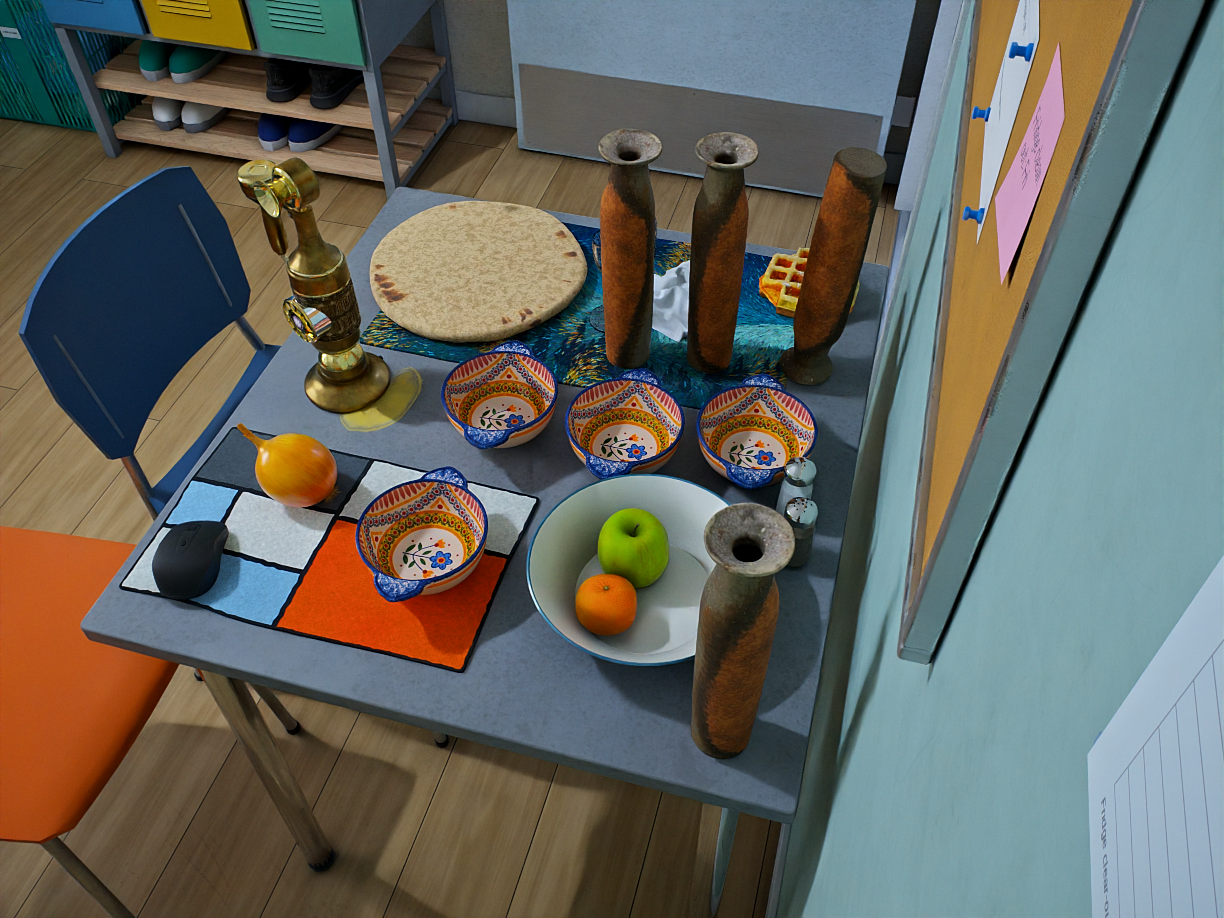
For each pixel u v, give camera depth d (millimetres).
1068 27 436
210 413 2317
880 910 533
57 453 2240
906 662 634
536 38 2739
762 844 1673
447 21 2916
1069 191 328
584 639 1022
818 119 2673
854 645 1085
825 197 1128
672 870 1646
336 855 1664
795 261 1412
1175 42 287
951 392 583
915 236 1557
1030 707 318
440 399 1294
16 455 2237
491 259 1435
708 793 957
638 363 1319
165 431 2282
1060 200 339
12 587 1463
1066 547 314
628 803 1719
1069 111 392
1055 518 335
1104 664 255
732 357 1336
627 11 2614
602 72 2754
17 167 2968
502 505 1177
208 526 1129
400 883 1635
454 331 1341
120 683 1357
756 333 1365
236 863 1657
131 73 2887
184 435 2273
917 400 938
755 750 983
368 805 1719
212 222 1591
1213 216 243
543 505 1181
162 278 1533
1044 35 505
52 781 1260
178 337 1582
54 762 1278
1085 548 293
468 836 1684
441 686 1029
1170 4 281
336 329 1207
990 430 406
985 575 436
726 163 1139
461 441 1247
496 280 1406
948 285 712
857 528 1490
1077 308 357
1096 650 264
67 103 3080
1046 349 372
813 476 1103
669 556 1124
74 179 2926
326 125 2912
